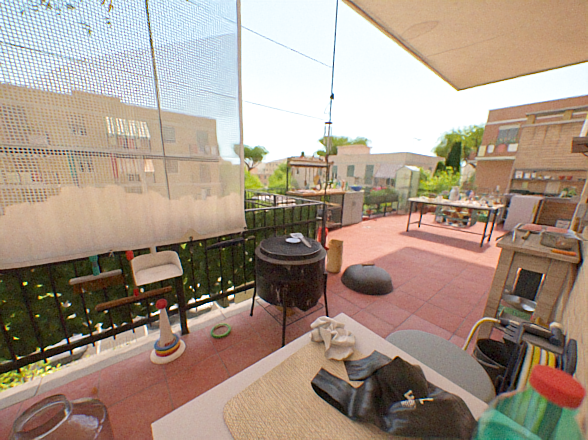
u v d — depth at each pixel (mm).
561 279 1216
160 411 1184
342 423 454
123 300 1408
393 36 2743
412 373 504
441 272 2976
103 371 1409
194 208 1509
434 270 3034
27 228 1036
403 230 5193
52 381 1336
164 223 1405
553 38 2714
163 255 1526
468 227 5661
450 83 4054
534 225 1771
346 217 5416
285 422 453
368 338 695
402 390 490
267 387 526
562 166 5326
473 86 4203
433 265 3203
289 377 553
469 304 2245
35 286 1223
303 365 588
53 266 1245
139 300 1475
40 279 1217
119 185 1280
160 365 1461
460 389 536
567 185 5305
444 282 2700
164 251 1527
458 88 4324
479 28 2564
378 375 522
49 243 1088
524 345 824
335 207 4884
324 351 636
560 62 3269
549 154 5462
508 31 2604
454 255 3629
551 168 5464
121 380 1352
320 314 2029
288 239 1842
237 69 1493
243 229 1788
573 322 900
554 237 1297
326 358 612
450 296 2386
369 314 2046
